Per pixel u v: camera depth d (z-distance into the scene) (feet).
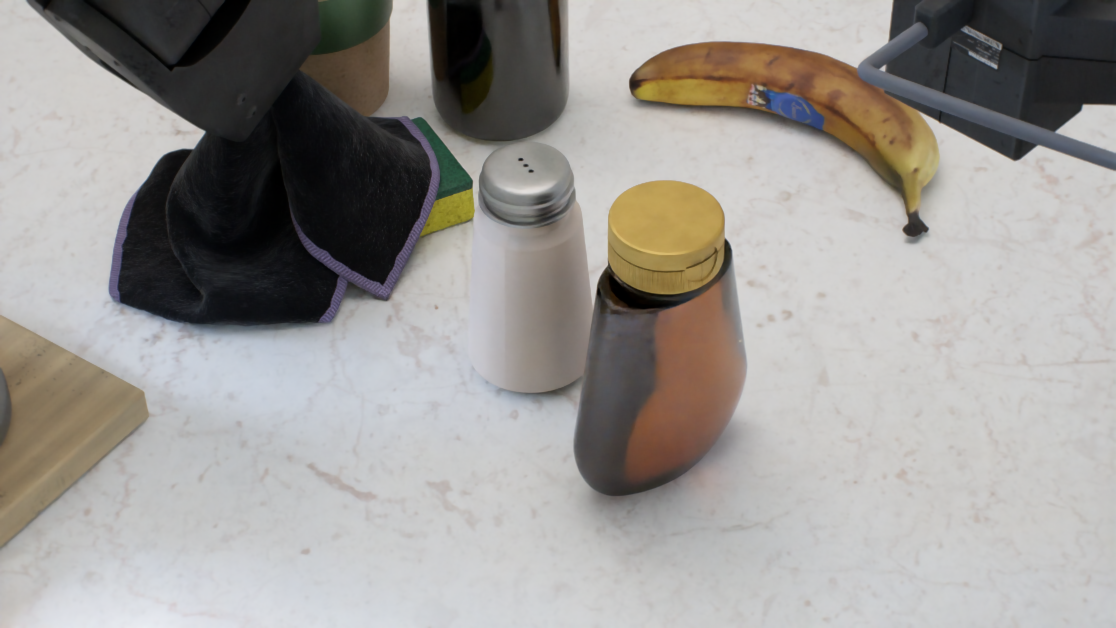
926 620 2.738
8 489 2.853
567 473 2.935
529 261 2.876
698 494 2.903
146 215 3.328
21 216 3.351
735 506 2.886
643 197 2.680
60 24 2.787
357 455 2.965
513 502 2.897
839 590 2.776
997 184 3.373
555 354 2.987
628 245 2.616
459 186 3.271
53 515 2.892
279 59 2.956
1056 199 3.344
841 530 2.852
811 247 3.269
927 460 2.942
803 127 3.486
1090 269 3.223
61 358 3.035
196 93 2.839
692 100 3.502
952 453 2.951
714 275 2.667
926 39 1.777
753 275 3.225
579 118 3.512
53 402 2.971
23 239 3.311
